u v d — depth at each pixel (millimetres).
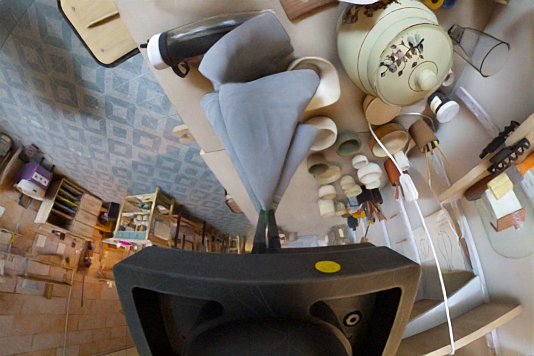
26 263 1303
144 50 281
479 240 301
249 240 5992
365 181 719
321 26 271
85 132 1401
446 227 447
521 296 147
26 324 1029
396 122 486
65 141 1442
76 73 871
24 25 428
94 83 994
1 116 857
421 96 207
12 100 789
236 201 951
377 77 202
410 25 134
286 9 242
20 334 892
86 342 1850
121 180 2283
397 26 146
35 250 1482
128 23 224
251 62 291
